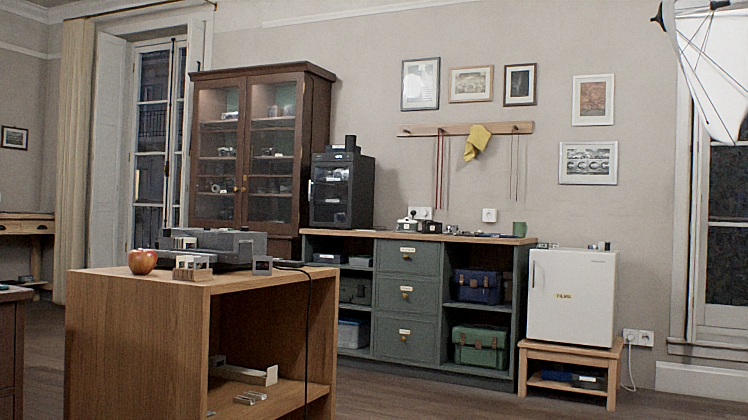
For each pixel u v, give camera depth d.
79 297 1.430
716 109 1.564
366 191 3.958
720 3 1.460
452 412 2.906
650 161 3.435
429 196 4.035
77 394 1.427
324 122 4.315
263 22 4.656
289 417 1.838
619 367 3.387
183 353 1.278
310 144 4.151
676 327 3.338
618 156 3.513
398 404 3.005
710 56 1.640
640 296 3.441
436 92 4.013
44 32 5.818
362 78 4.282
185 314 1.278
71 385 1.438
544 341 3.238
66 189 5.180
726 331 3.419
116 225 5.495
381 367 3.608
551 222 3.677
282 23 4.589
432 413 2.882
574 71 3.635
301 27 4.523
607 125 3.544
